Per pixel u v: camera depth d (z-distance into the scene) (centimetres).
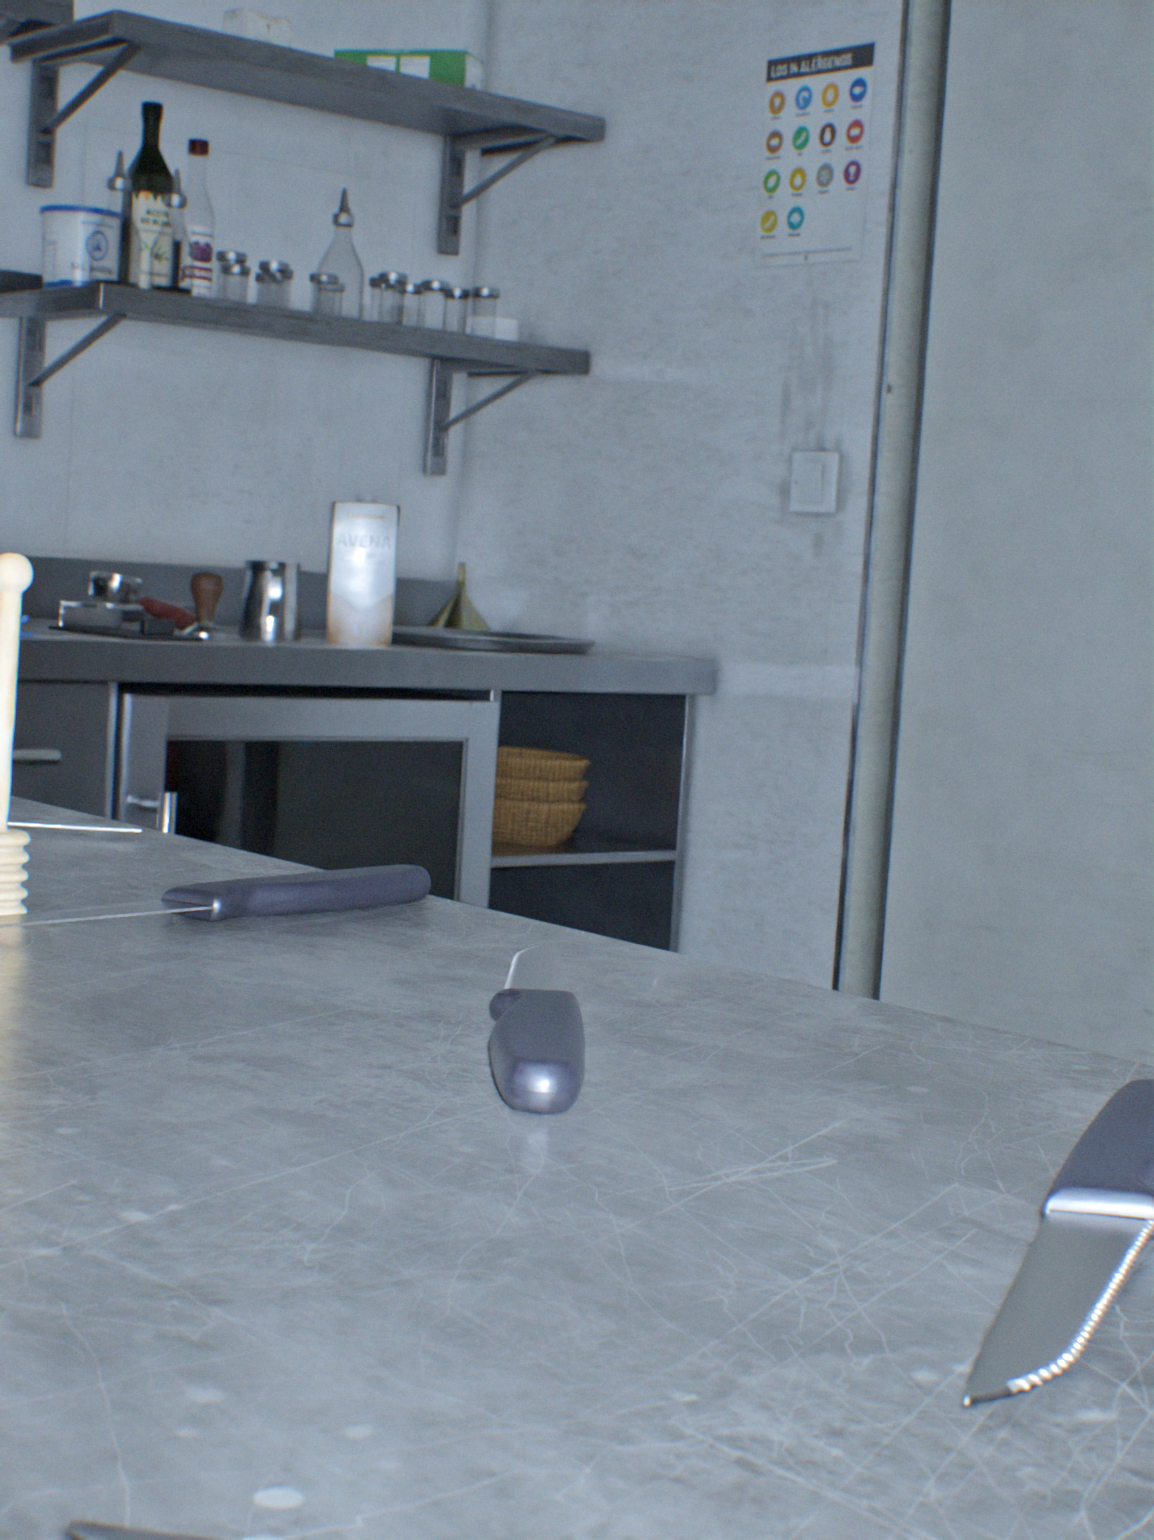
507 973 66.4
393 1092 52.6
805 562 340.9
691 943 359.0
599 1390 34.2
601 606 374.1
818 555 338.9
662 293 363.3
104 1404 32.3
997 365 321.4
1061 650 313.5
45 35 331.3
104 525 358.8
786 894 344.0
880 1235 43.4
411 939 74.2
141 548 363.3
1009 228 319.7
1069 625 312.5
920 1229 44.0
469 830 329.0
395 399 390.8
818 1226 43.8
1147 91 302.7
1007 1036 64.1
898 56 326.9
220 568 369.8
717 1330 37.3
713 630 355.2
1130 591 305.2
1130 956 305.4
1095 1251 41.2
